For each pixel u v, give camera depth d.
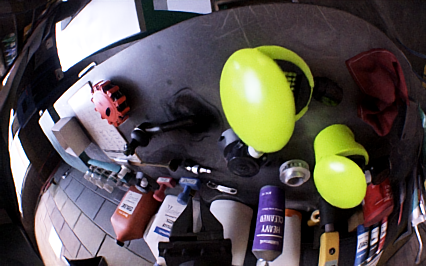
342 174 0.132
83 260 0.365
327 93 0.138
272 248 0.224
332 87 0.134
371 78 0.112
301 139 0.228
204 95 0.227
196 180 0.398
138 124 0.322
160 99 0.256
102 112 0.281
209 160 0.335
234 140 0.249
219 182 0.388
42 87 1.106
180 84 0.225
